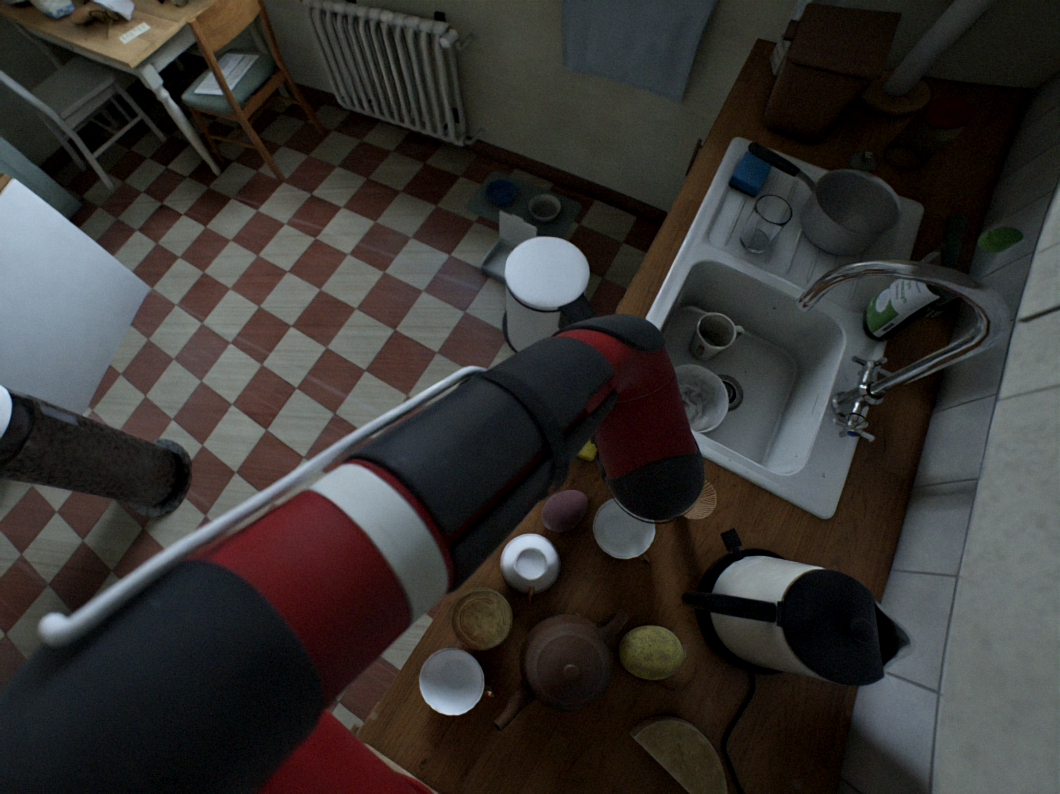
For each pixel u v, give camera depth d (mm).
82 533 1782
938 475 688
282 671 167
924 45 958
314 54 2313
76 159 2632
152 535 1750
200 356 2049
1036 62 996
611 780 621
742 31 1215
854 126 1044
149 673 150
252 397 1940
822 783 596
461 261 2082
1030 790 178
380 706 694
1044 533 207
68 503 1841
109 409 1999
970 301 497
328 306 2070
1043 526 208
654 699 656
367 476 236
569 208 2130
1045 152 869
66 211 2509
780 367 996
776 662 538
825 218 868
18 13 2069
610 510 761
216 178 2496
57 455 1281
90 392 2019
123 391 2027
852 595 496
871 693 610
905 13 1019
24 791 133
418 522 224
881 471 741
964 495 629
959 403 722
